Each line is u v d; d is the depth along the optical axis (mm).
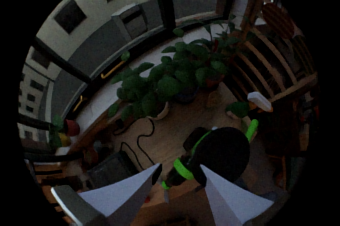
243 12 241
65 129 281
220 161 145
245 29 386
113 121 393
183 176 234
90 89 334
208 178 51
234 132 148
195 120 415
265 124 802
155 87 264
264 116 782
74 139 332
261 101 183
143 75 344
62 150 334
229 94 418
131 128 447
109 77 363
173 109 441
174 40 371
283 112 457
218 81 328
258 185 740
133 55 352
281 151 519
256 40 828
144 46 345
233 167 135
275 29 147
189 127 412
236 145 145
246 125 336
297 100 315
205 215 786
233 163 138
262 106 190
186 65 235
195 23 352
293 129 318
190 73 244
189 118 421
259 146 969
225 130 152
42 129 175
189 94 354
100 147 411
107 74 310
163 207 952
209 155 151
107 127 461
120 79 211
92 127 355
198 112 421
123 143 434
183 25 350
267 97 859
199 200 921
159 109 357
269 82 1155
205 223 697
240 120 380
